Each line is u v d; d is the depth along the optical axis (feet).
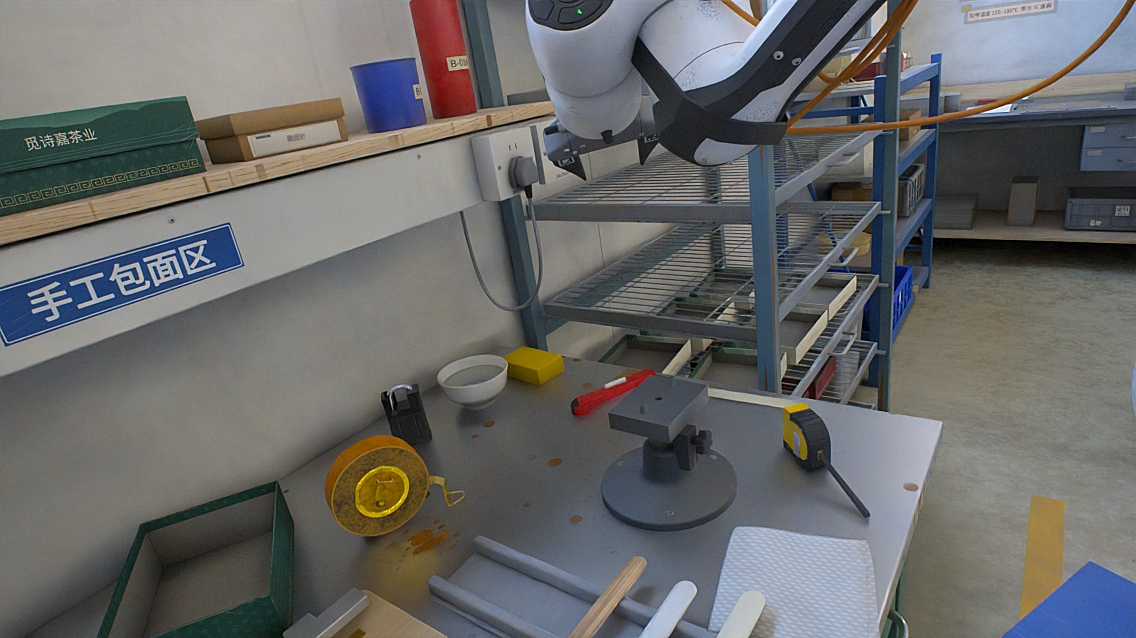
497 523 2.550
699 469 2.582
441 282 3.818
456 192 2.782
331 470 2.470
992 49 11.806
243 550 2.597
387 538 2.559
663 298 6.069
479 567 2.311
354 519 2.489
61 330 1.690
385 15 3.312
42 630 2.326
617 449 2.918
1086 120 9.709
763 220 3.124
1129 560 5.085
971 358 8.482
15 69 2.145
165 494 2.685
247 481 2.973
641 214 3.649
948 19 12.027
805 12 1.275
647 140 2.378
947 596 5.055
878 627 1.833
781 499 2.435
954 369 8.286
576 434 3.090
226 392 2.854
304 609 2.253
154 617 2.299
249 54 2.779
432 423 3.400
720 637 1.799
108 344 2.461
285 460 3.119
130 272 1.809
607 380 3.571
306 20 2.971
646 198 5.629
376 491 2.486
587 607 2.066
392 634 2.041
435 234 3.742
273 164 2.098
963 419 7.238
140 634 2.203
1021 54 11.580
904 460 2.540
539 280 3.088
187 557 2.587
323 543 2.586
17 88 2.155
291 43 2.926
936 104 9.790
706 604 2.023
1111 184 11.519
